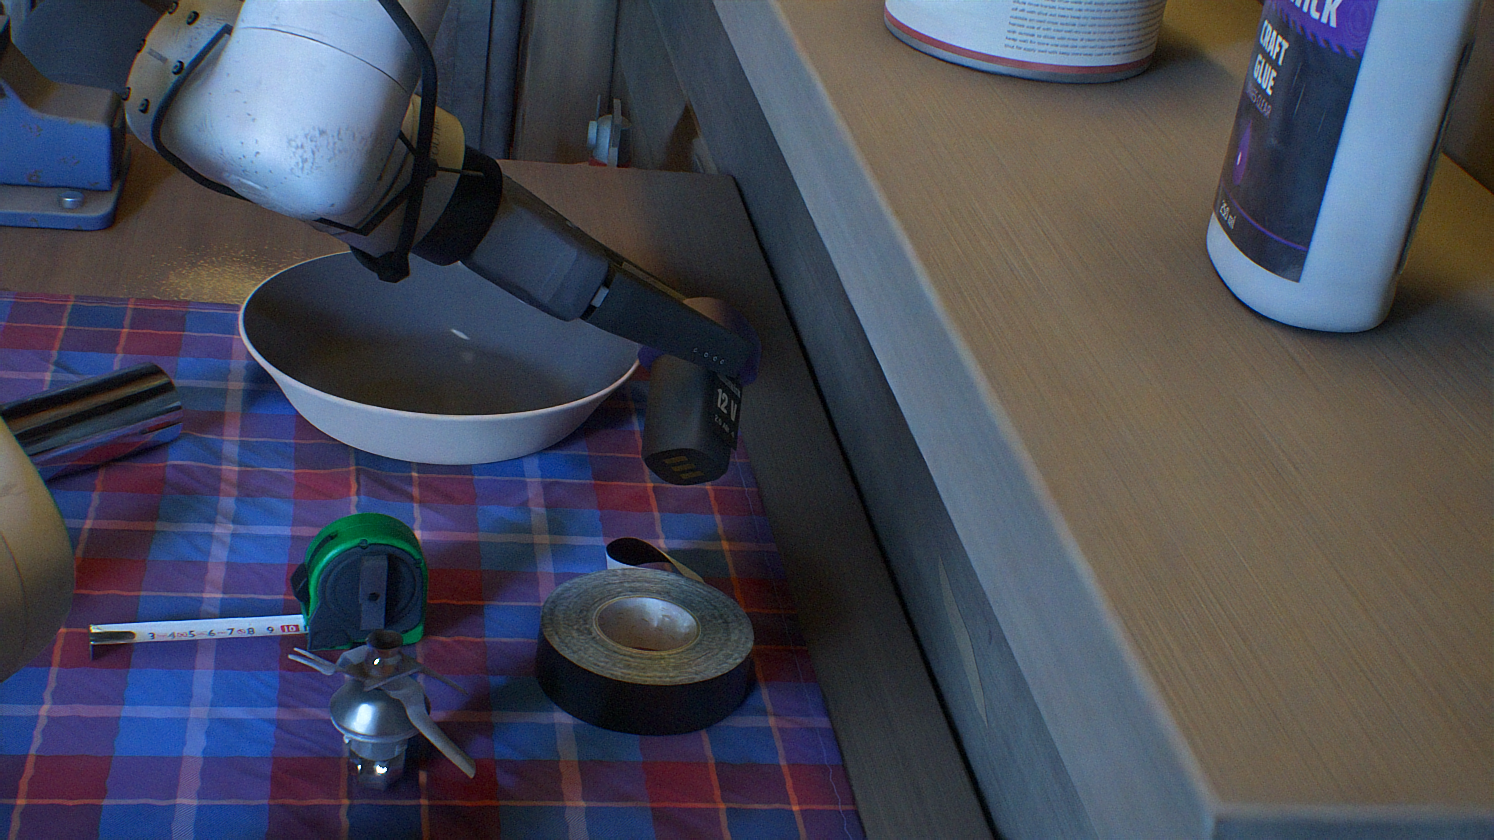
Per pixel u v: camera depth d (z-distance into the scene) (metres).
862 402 1.394
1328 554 0.423
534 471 1.340
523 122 2.770
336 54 0.829
